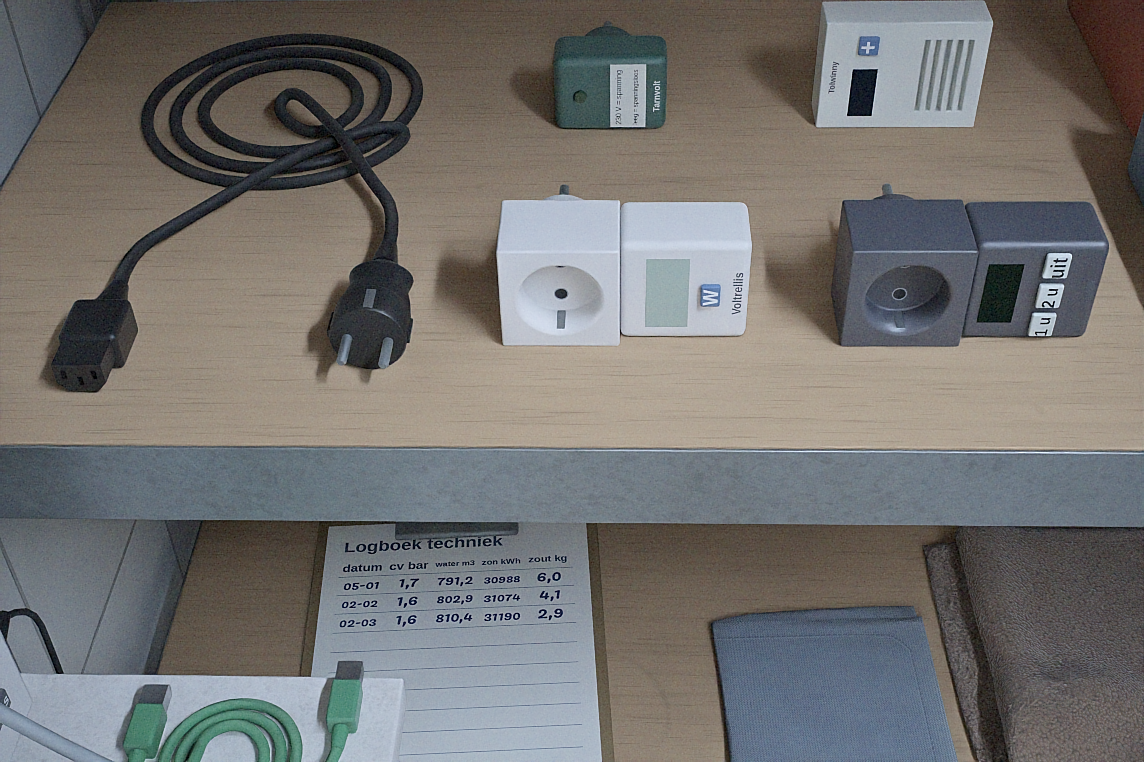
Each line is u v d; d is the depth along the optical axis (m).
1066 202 0.657
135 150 0.817
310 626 1.082
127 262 0.712
